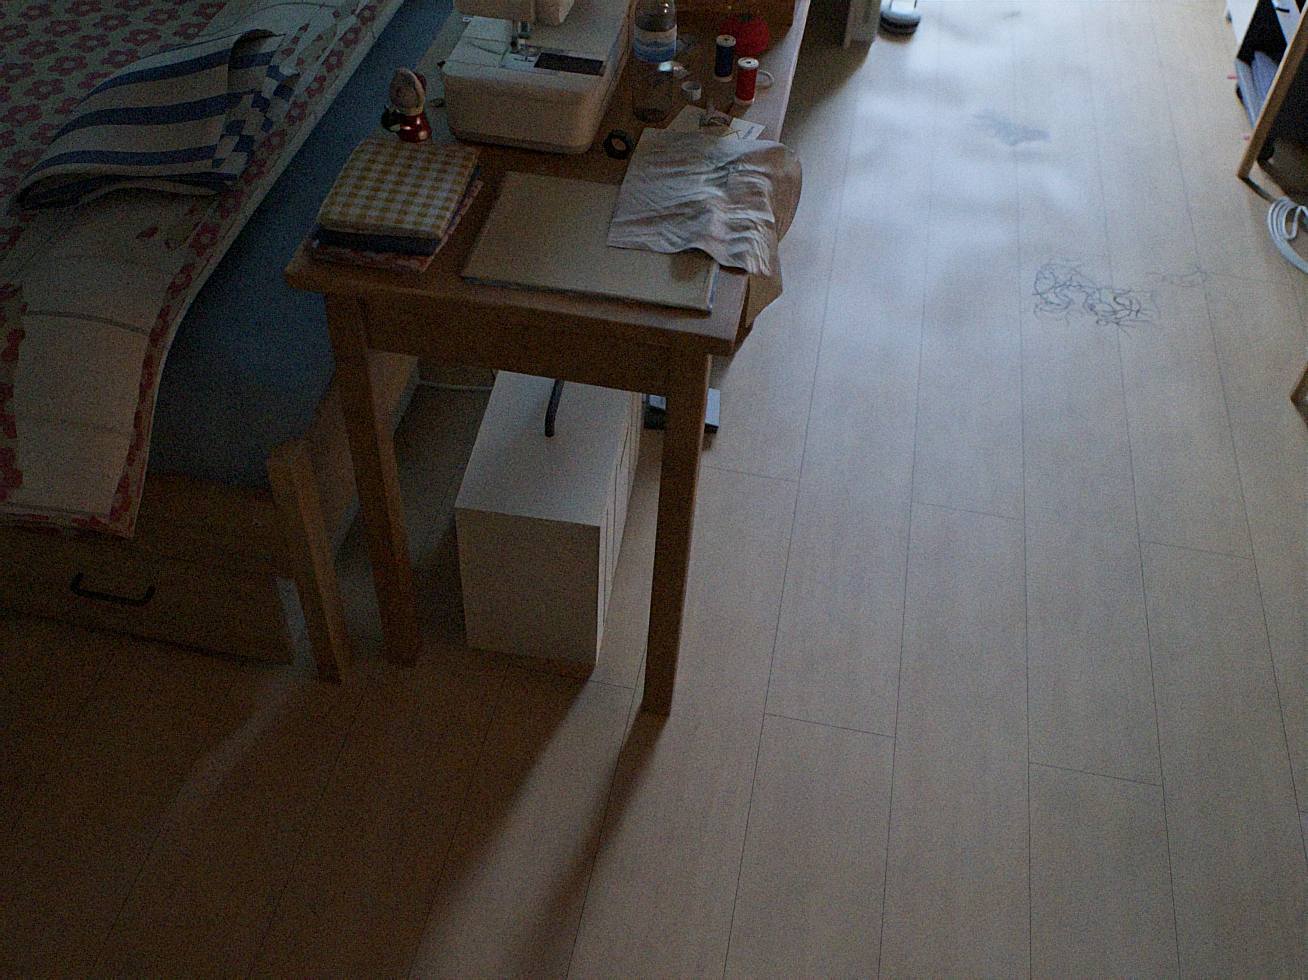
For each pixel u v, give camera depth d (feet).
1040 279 8.464
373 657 6.148
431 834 5.523
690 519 4.953
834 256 8.534
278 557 5.371
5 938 5.111
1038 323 8.140
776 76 5.332
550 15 4.384
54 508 4.531
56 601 6.013
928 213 8.934
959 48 10.636
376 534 5.403
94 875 5.318
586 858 5.478
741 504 6.944
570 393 5.977
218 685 5.998
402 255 4.277
